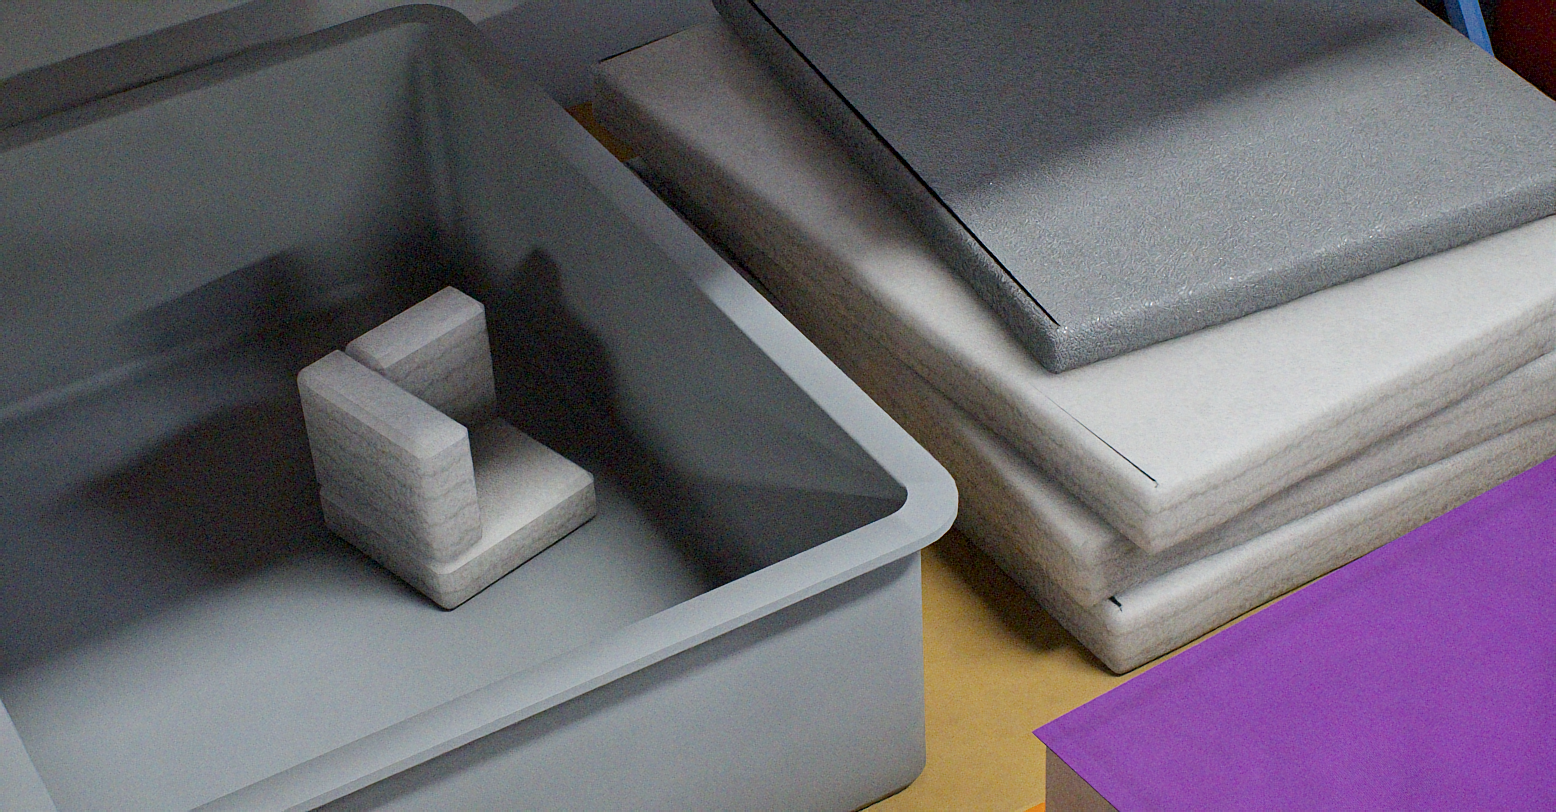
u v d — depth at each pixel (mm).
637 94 1101
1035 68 1059
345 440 977
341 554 1015
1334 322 949
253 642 979
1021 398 931
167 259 1096
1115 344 934
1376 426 934
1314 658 737
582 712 805
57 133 1044
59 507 1047
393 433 950
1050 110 1033
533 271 1085
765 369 909
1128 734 718
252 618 989
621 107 1110
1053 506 926
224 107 1074
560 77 1292
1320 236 956
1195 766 708
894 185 1016
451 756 787
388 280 1154
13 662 978
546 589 992
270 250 1119
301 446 1069
